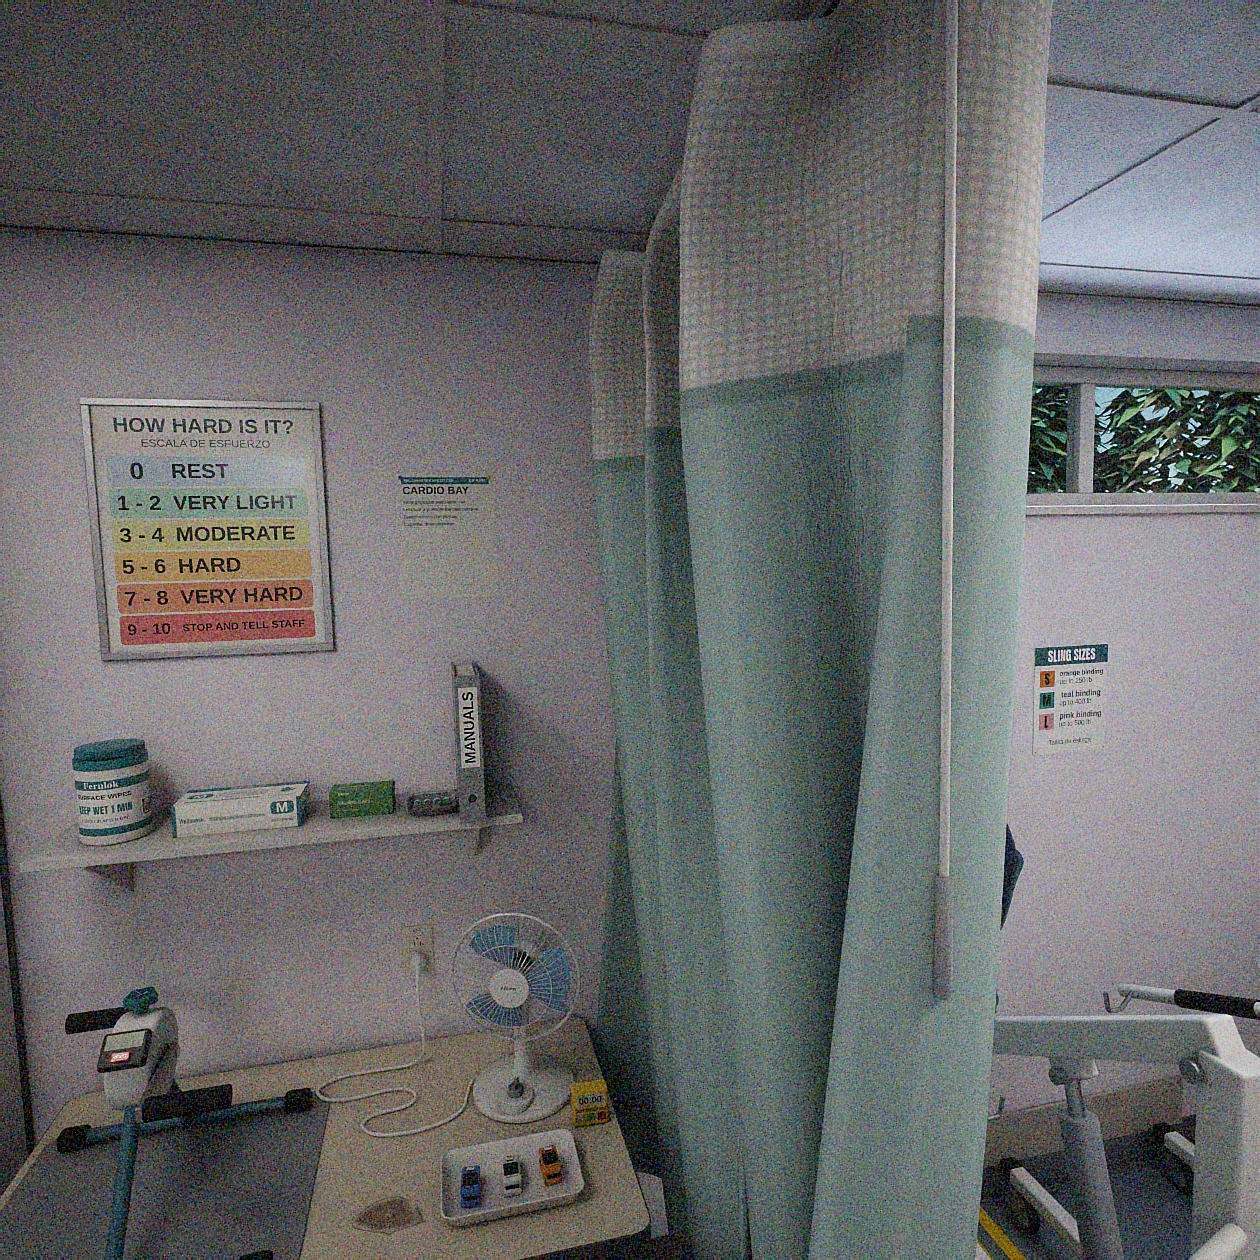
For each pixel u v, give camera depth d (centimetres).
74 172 133.3
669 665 129.5
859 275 92.6
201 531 165.8
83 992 168.1
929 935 81.7
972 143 75.4
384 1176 142.5
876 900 82.2
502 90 113.8
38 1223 133.7
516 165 135.1
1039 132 77.9
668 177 140.7
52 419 158.5
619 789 186.5
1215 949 240.2
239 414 165.7
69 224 153.0
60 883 165.4
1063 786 222.5
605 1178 140.6
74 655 162.7
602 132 125.5
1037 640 216.6
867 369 93.0
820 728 97.4
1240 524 229.6
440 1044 181.7
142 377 161.6
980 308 76.2
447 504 177.3
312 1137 152.5
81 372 159.0
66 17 96.6
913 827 80.7
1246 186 149.8
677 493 127.8
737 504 95.2
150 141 124.5
